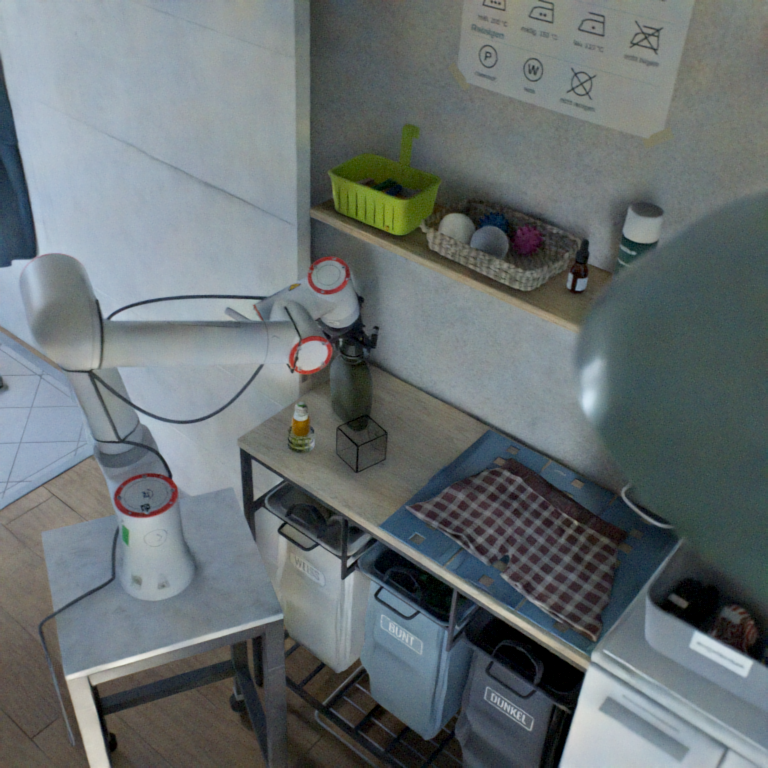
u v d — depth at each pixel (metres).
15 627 2.709
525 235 1.715
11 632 2.694
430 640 2.004
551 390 1.961
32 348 3.801
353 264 2.181
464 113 1.783
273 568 2.716
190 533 1.938
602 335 0.434
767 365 0.353
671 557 1.277
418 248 1.770
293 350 1.606
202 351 1.542
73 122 2.371
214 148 2.023
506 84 1.688
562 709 1.820
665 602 1.320
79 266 1.598
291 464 1.984
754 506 0.339
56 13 2.205
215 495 2.029
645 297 0.423
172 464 2.867
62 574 1.838
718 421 0.356
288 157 1.871
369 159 1.905
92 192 2.463
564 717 1.883
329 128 2.032
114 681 2.579
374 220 1.812
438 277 2.023
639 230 1.487
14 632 2.695
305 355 1.623
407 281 2.091
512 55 1.656
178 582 1.801
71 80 2.290
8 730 2.449
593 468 1.984
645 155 1.582
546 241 1.755
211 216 2.143
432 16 1.731
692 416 0.365
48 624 2.722
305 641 2.400
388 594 2.033
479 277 1.694
